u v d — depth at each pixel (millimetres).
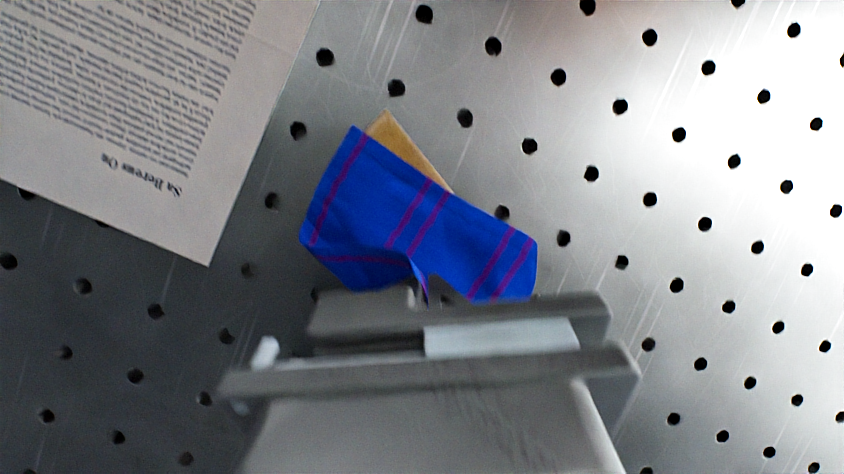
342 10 198
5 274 202
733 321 241
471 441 63
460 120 222
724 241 233
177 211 205
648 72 215
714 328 241
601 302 83
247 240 210
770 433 255
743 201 230
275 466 64
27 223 199
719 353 244
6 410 212
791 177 231
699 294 237
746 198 230
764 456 261
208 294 212
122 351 213
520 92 211
